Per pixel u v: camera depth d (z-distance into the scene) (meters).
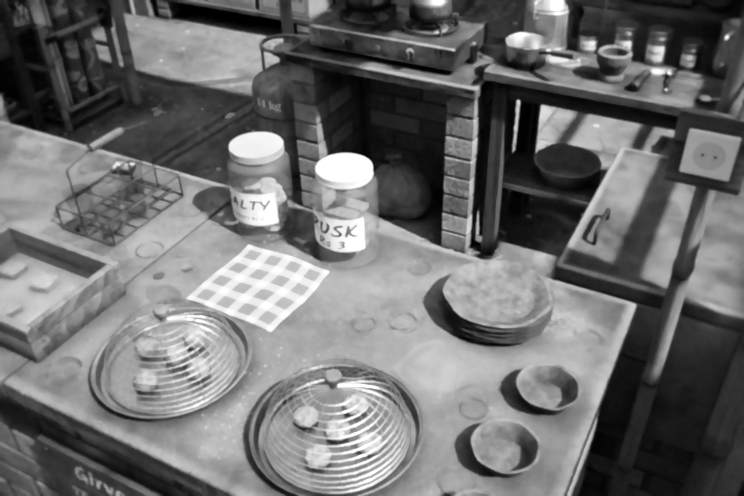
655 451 1.901
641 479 1.971
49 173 1.848
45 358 1.318
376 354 1.313
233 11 5.002
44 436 1.379
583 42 2.613
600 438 1.963
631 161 2.086
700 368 1.670
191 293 1.459
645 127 3.851
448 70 2.624
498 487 1.086
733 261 1.706
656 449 1.895
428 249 1.565
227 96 4.246
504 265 1.436
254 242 1.595
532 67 2.511
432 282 1.475
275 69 3.172
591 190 2.777
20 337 1.283
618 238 1.786
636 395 1.708
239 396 1.238
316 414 1.181
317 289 1.463
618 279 1.660
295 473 1.108
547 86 2.445
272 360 1.305
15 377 1.281
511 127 3.097
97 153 1.928
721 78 2.438
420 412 1.174
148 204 1.725
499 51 2.825
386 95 3.239
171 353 1.268
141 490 1.280
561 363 1.288
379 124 3.337
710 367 1.656
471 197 2.867
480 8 5.413
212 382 1.260
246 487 1.093
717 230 1.807
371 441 1.137
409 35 2.684
